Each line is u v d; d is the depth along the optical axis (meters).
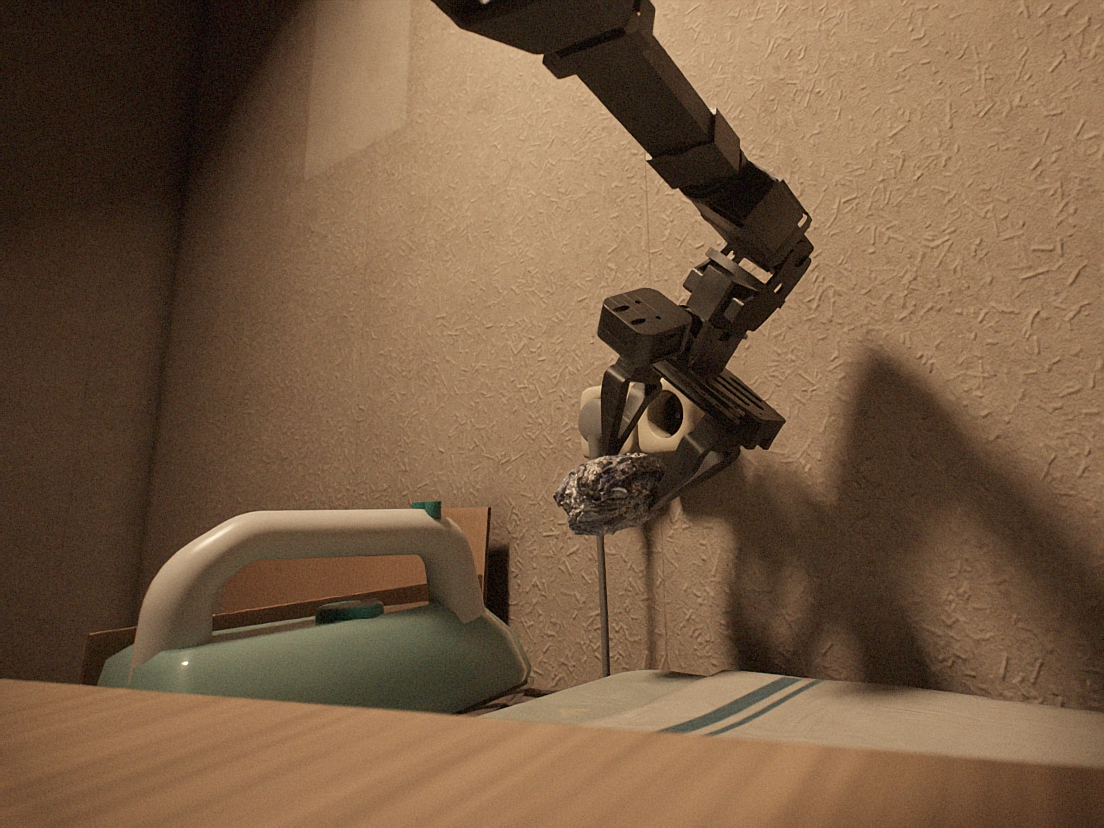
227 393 1.348
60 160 1.514
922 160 0.601
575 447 0.787
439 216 1.018
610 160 0.826
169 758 0.229
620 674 0.575
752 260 0.560
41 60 1.524
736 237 0.518
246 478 1.246
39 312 1.441
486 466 0.871
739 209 0.474
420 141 1.081
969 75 0.588
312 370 1.167
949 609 0.532
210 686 0.412
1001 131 0.565
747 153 0.711
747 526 0.644
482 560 0.796
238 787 0.203
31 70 1.508
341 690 0.461
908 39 0.626
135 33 1.663
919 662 0.539
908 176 0.606
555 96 0.905
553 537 0.785
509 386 0.869
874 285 0.608
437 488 0.922
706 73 0.760
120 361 1.521
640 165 0.796
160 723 0.267
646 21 0.387
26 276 1.437
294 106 1.374
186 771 0.217
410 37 1.149
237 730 0.254
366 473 1.025
